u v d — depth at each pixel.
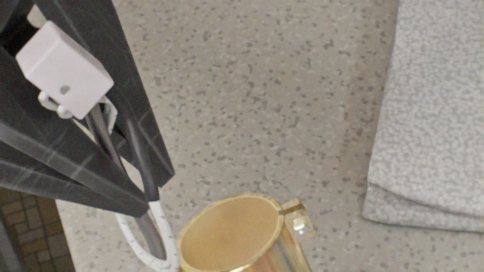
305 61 0.580
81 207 0.533
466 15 0.561
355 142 0.542
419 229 0.507
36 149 0.322
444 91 0.531
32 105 0.321
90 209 0.532
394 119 0.523
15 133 0.316
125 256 0.513
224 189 0.532
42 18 0.619
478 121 0.517
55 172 0.342
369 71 0.571
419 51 0.550
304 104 0.561
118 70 0.346
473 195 0.490
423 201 0.494
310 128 0.551
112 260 0.512
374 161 0.509
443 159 0.505
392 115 0.525
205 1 0.615
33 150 0.323
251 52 0.587
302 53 0.583
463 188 0.493
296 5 0.607
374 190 0.517
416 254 0.498
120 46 0.347
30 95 0.321
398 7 0.598
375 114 0.552
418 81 0.537
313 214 0.518
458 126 0.517
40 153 0.324
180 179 0.538
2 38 0.369
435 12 0.566
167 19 0.609
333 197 0.523
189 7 0.613
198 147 0.550
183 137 0.555
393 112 0.526
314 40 0.589
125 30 0.607
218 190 0.532
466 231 0.503
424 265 0.494
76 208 0.533
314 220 0.516
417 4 0.571
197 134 0.555
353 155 0.537
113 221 0.526
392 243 0.503
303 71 0.575
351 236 0.508
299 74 0.574
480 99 0.525
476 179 0.496
